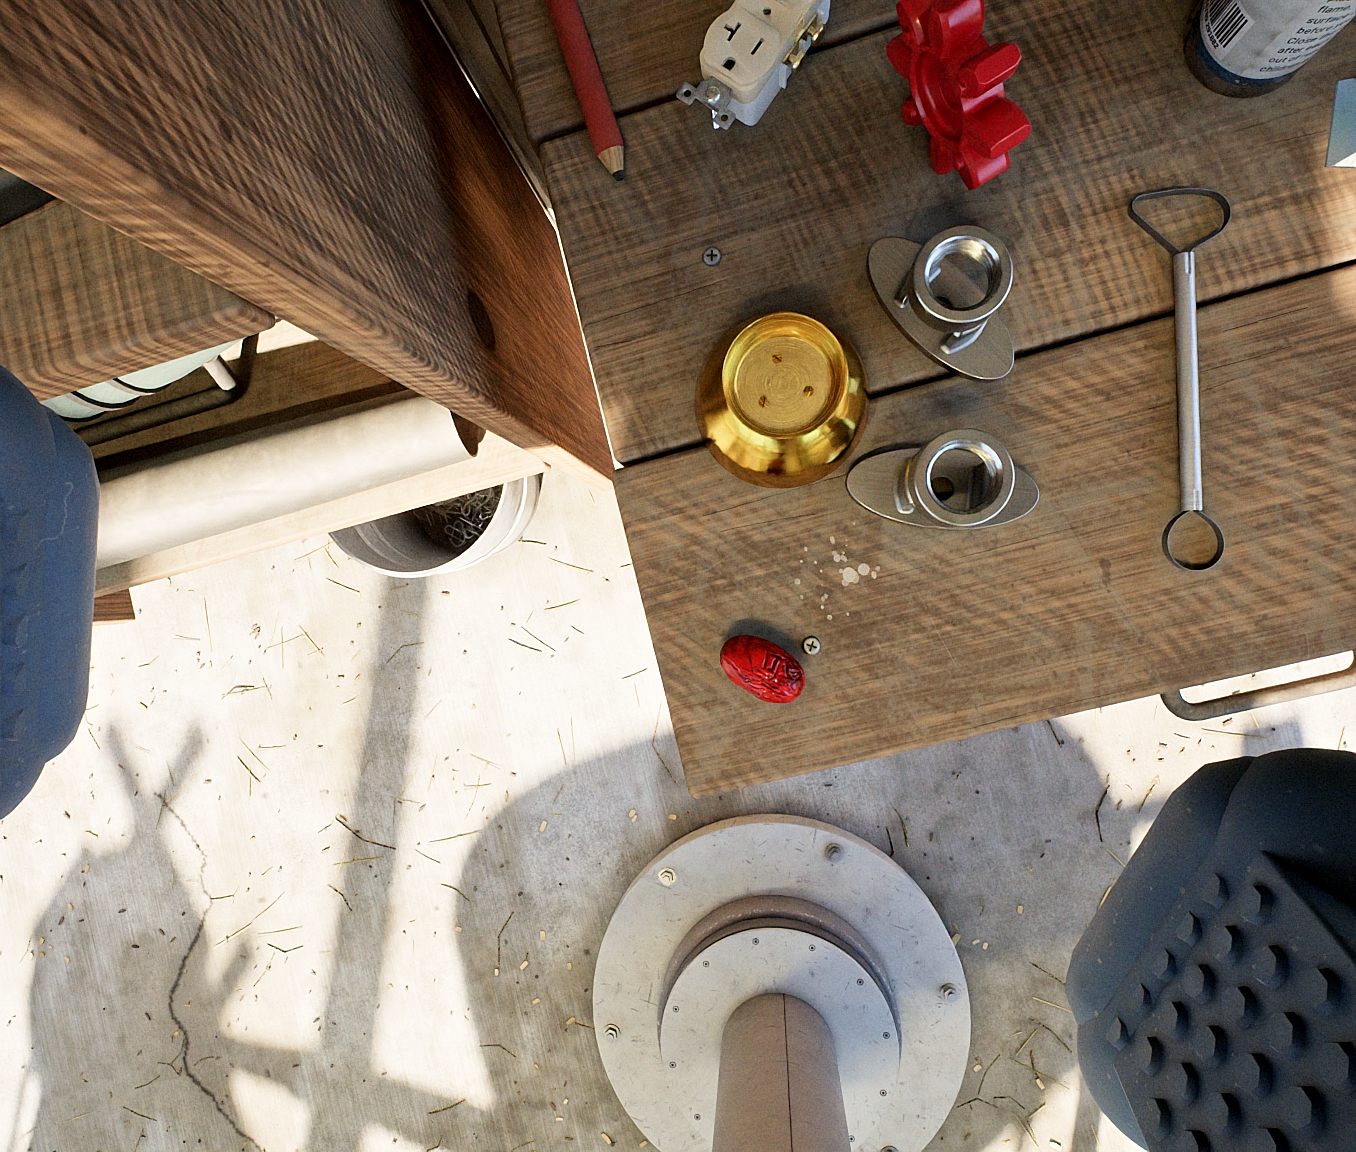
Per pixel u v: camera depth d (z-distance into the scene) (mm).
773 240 397
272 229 254
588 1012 1267
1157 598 374
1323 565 366
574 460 662
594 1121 1264
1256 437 370
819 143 395
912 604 388
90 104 185
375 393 664
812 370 360
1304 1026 57
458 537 1277
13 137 174
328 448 603
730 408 350
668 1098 1203
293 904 1328
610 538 1269
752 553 397
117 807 1368
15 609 61
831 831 1184
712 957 1103
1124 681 376
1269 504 369
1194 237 374
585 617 1273
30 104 168
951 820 1203
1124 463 377
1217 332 372
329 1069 1318
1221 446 372
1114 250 378
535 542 1283
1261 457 370
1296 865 64
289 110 288
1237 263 372
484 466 653
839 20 394
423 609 1305
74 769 1378
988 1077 1193
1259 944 63
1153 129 376
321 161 304
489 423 488
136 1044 1360
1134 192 377
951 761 1204
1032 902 1188
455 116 539
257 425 677
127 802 1366
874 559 390
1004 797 1194
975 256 347
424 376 381
